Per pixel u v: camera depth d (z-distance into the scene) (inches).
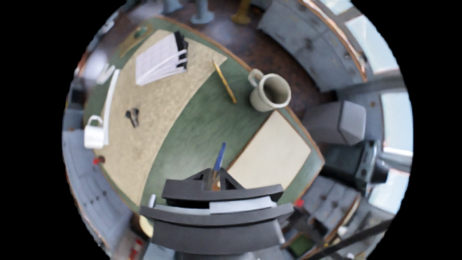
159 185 10.67
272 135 12.61
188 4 32.22
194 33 10.03
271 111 12.61
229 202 2.44
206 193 2.51
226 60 11.21
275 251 33.69
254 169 12.48
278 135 12.76
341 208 25.75
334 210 29.58
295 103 50.89
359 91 33.30
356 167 30.81
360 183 24.66
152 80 9.41
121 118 8.87
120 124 8.88
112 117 8.36
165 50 7.59
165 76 9.80
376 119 24.53
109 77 7.19
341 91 48.07
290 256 28.80
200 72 10.67
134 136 9.57
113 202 21.14
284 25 31.24
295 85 50.43
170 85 10.13
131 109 9.20
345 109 26.71
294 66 49.88
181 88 10.43
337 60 27.01
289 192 14.03
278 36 40.32
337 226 21.45
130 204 9.54
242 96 11.87
